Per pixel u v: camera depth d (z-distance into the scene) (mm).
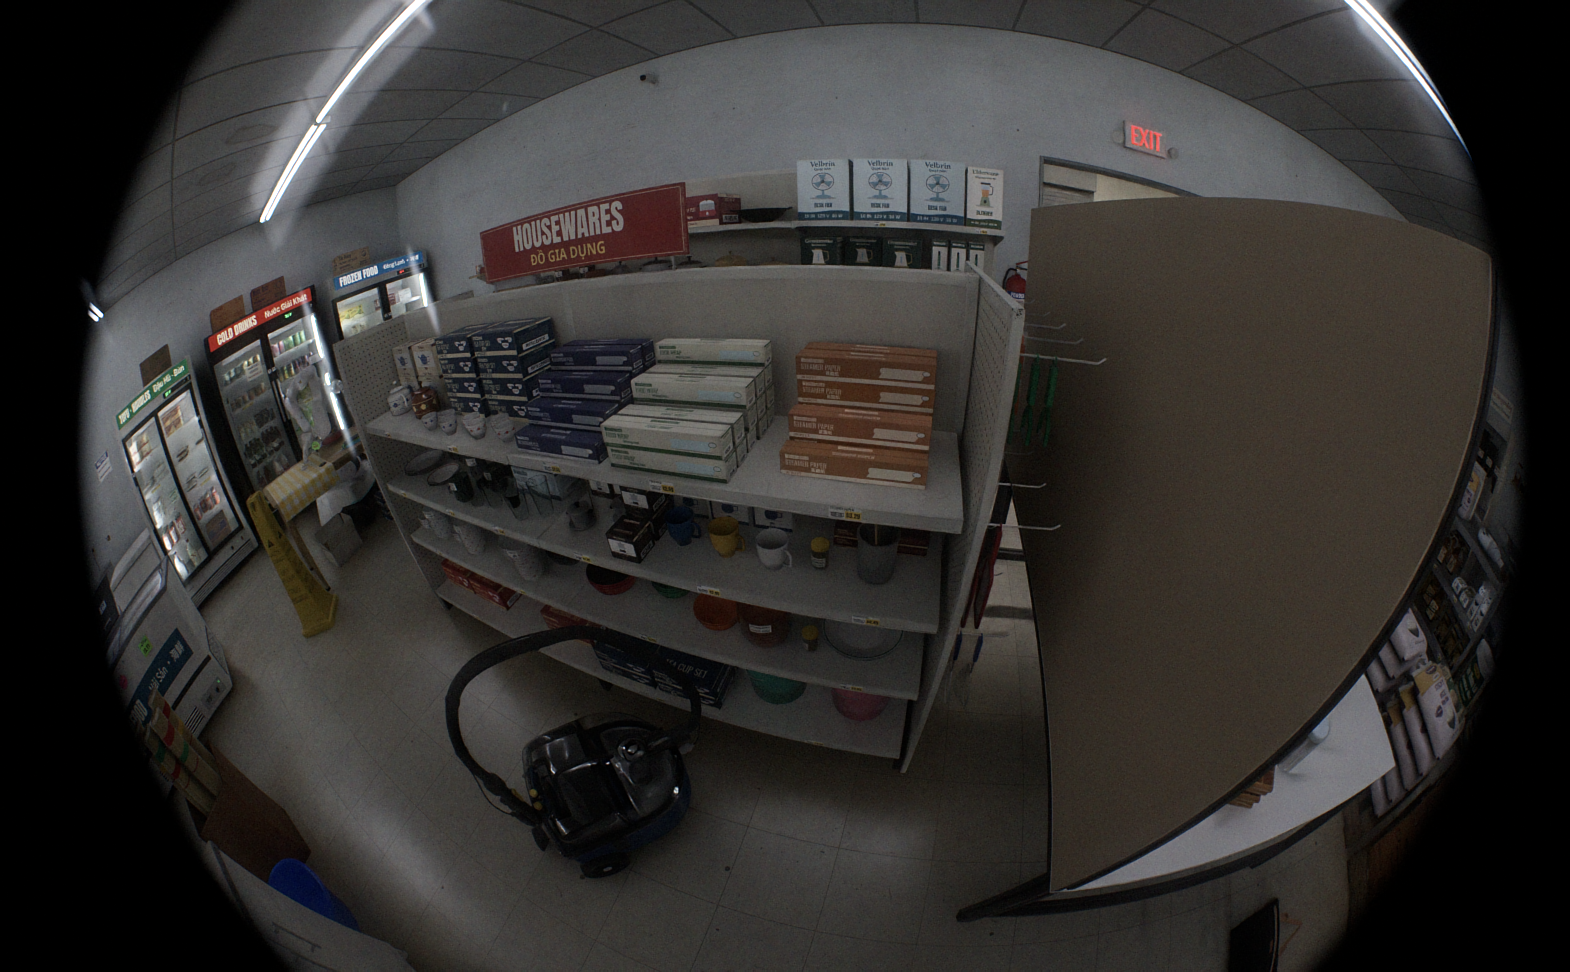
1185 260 435
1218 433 379
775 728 1354
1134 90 1711
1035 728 1383
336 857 500
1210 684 306
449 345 1233
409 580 2022
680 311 1182
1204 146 1693
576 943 671
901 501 877
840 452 942
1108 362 742
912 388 959
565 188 3025
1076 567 812
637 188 2853
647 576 1150
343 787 807
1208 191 1837
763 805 1216
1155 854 417
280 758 698
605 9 1490
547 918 723
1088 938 601
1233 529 332
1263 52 708
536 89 2378
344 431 2130
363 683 1320
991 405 746
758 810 1199
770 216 2514
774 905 895
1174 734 338
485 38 1330
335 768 862
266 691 952
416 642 1640
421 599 1907
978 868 946
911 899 887
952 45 1957
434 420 1259
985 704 1519
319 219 2448
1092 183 5173
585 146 2816
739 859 1035
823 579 1109
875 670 1183
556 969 559
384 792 898
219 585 1363
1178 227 440
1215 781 231
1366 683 416
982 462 792
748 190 2706
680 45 2217
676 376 1065
